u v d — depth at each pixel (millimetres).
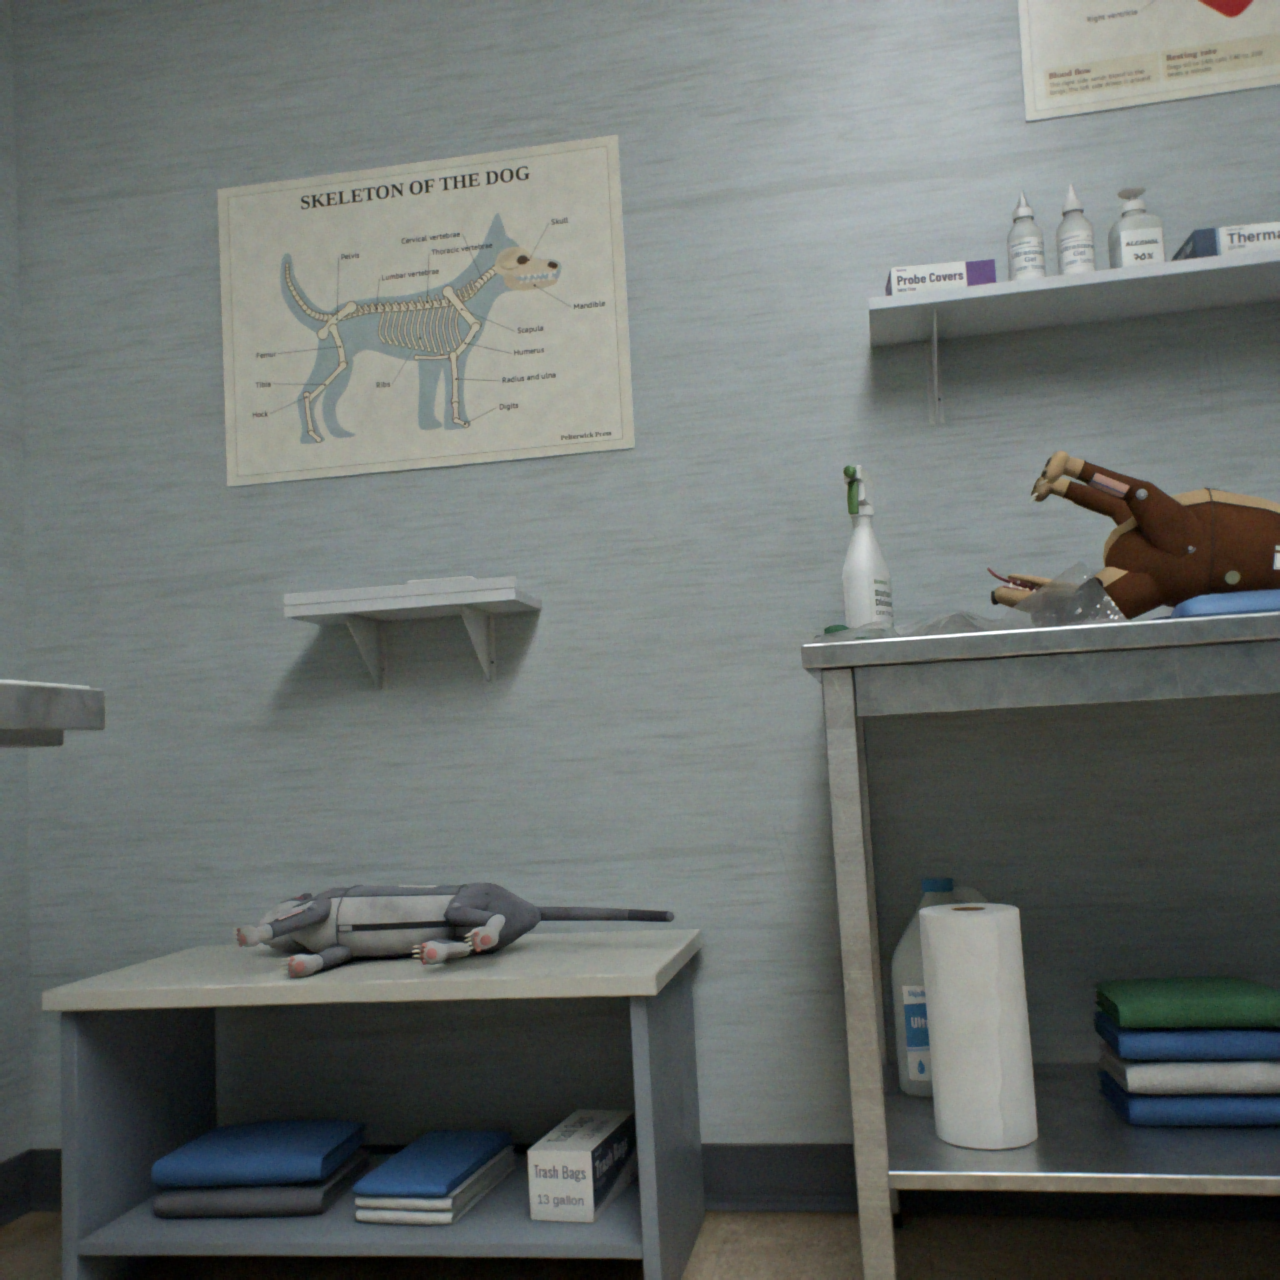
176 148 2516
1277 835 2070
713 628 2257
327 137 2461
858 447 2235
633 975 1777
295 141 2472
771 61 2315
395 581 2370
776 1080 2180
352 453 2399
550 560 2320
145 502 2472
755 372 2278
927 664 1585
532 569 2325
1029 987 2119
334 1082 2319
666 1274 1793
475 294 2379
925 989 1711
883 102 2273
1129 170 2189
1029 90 2224
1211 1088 1675
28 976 2439
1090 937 2108
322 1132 2097
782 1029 2185
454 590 2169
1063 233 2083
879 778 2187
